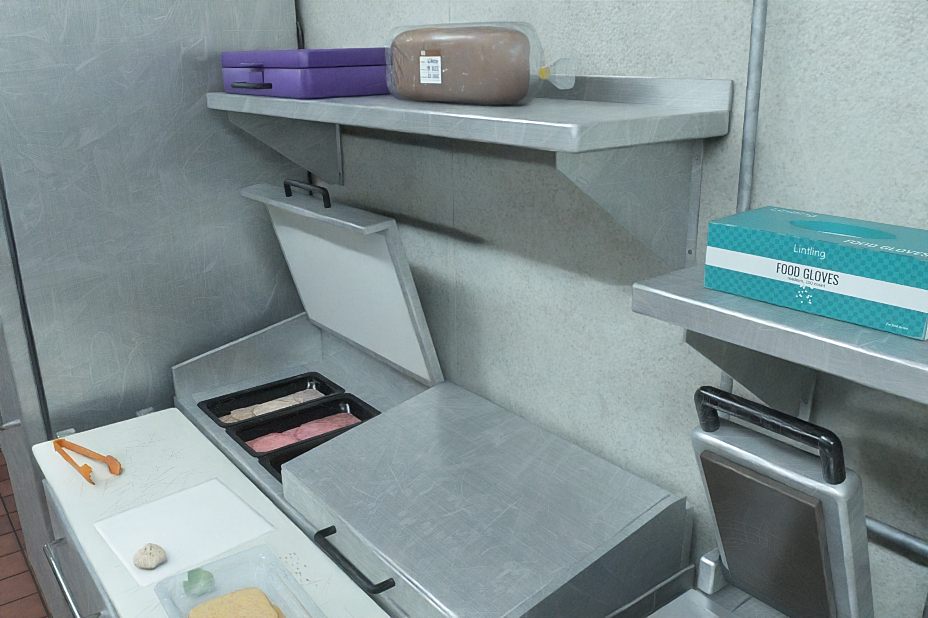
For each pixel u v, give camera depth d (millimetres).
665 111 1076
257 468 1625
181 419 1880
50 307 1805
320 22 1942
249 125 1839
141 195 1868
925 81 893
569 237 1409
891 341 718
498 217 1554
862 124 961
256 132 1854
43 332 1808
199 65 1875
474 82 1198
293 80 1481
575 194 1376
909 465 1000
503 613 1073
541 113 1071
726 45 1086
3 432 2336
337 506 1346
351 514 1320
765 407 824
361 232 1488
